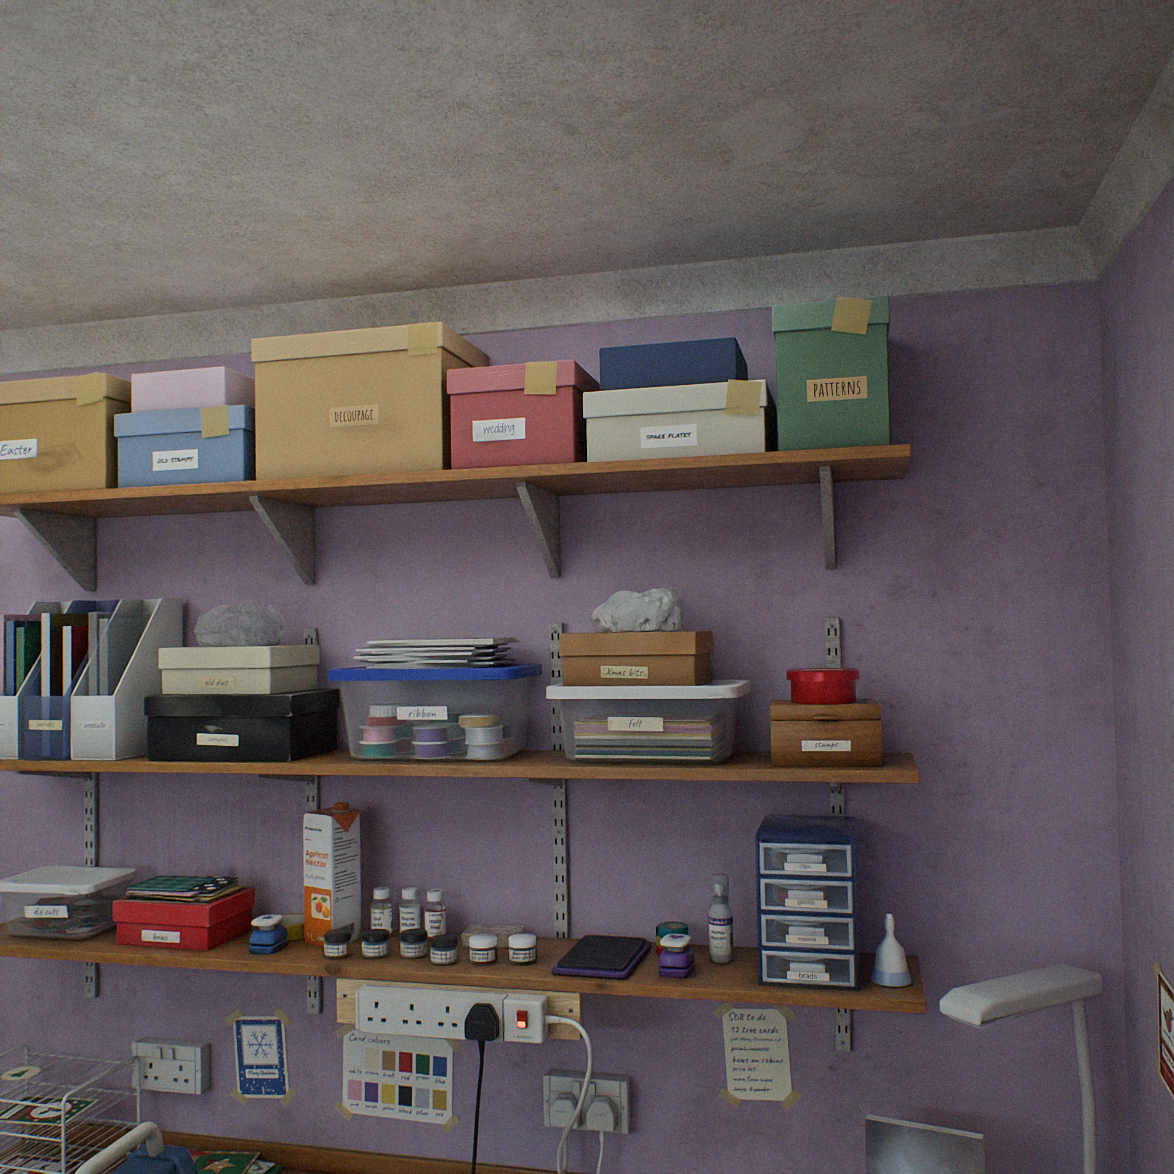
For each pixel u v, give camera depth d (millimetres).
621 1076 1861
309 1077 2008
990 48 1175
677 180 1507
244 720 1823
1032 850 1728
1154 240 1410
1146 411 1471
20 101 1251
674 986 1621
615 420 1671
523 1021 1632
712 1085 1835
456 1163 1923
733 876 1837
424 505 1989
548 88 1244
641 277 1879
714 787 1849
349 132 1344
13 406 1922
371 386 1775
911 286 1791
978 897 1745
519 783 1930
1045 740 1729
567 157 1427
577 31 1126
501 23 1109
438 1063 1947
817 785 1809
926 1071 1756
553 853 1897
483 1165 1913
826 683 1632
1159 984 1475
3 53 1148
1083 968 1706
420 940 1786
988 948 1739
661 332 1895
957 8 1097
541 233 1699
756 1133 1816
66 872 2031
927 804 1768
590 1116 1822
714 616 1858
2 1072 2163
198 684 1867
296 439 1803
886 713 1787
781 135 1374
